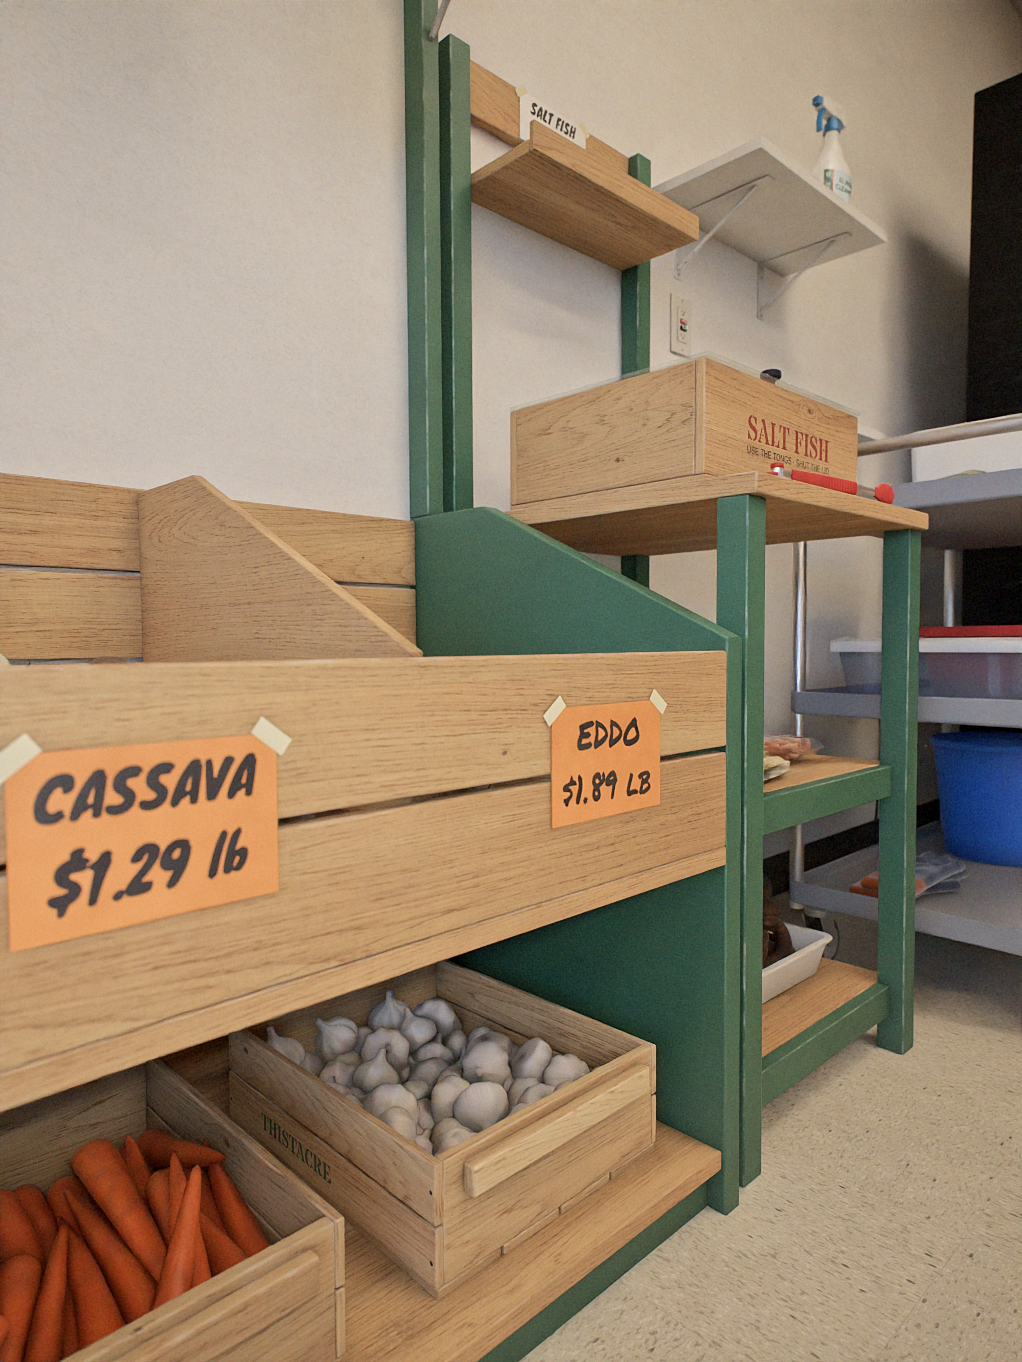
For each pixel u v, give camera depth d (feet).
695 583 5.924
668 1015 3.176
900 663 4.128
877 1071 4.042
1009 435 5.629
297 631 2.442
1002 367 6.977
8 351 2.992
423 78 3.995
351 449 3.966
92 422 3.187
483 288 4.498
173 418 3.394
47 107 3.058
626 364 5.239
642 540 4.487
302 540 3.730
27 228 3.023
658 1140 3.096
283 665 1.773
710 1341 2.501
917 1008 4.726
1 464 2.987
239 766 1.706
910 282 8.256
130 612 3.236
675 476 3.428
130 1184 2.387
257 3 3.591
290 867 1.798
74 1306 2.135
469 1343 2.216
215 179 3.485
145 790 1.580
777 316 6.571
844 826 7.634
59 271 3.097
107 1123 2.884
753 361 6.354
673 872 2.757
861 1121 3.626
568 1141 2.710
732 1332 2.533
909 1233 2.949
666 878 2.732
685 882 3.100
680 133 5.645
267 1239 2.341
